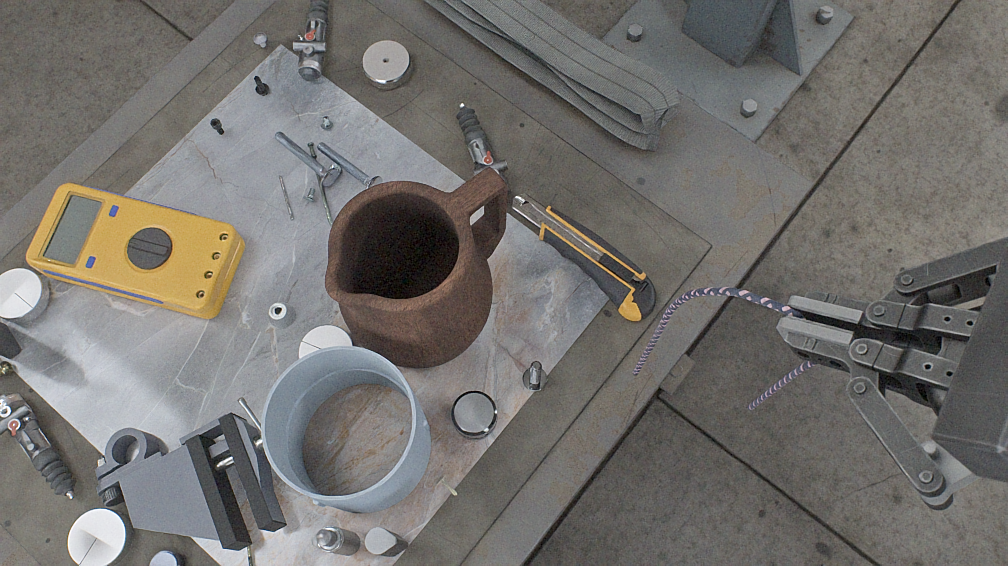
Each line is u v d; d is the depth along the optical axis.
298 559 0.745
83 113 1.597
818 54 1.607
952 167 1.543
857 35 1.633
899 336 0.410
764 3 1.418
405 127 0.881
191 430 0.781
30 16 1.667
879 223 1.509
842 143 1.560
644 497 1.364
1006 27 1.635
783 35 1.538
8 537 0.763
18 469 0.774
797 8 1.640
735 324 1.453
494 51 0.880
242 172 0.864
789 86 1.585
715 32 1.556
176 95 0.896
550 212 0.832
